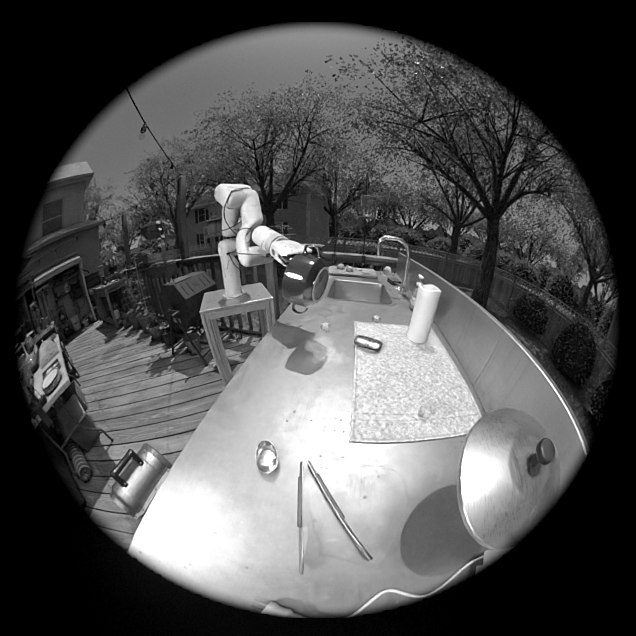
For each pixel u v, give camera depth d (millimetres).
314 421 329
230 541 101
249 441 278
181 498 142
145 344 1895
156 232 1315
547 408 107
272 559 86
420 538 98
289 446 277
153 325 1950
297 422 325
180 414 1121
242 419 320
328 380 431
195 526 105
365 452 264
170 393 1288
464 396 340
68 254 1332
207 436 270
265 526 139
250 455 252
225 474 210
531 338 3016
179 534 78
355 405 358
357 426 311
